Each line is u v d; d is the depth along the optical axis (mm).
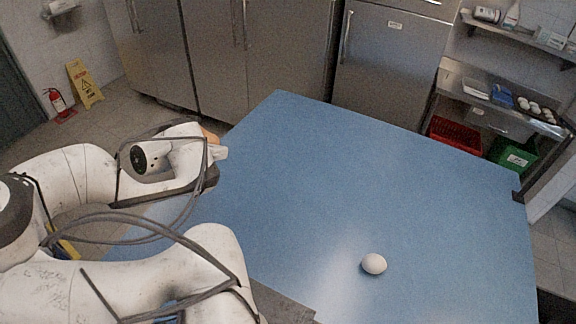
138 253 775
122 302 260
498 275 732
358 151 1156
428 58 1329
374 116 1758
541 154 1716
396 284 734
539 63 1446
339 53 1586
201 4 1655
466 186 1022
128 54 2449
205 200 944
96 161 390
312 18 1389
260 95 1968
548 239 1688
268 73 1799
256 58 1761
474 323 629
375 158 1128
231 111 2245
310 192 987
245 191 981
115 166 421
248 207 930
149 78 2534
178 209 909
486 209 934
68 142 2388
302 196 972
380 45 1424
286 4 1400
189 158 540
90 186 379
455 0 1068
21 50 2093
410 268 770
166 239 821
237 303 322
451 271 755
